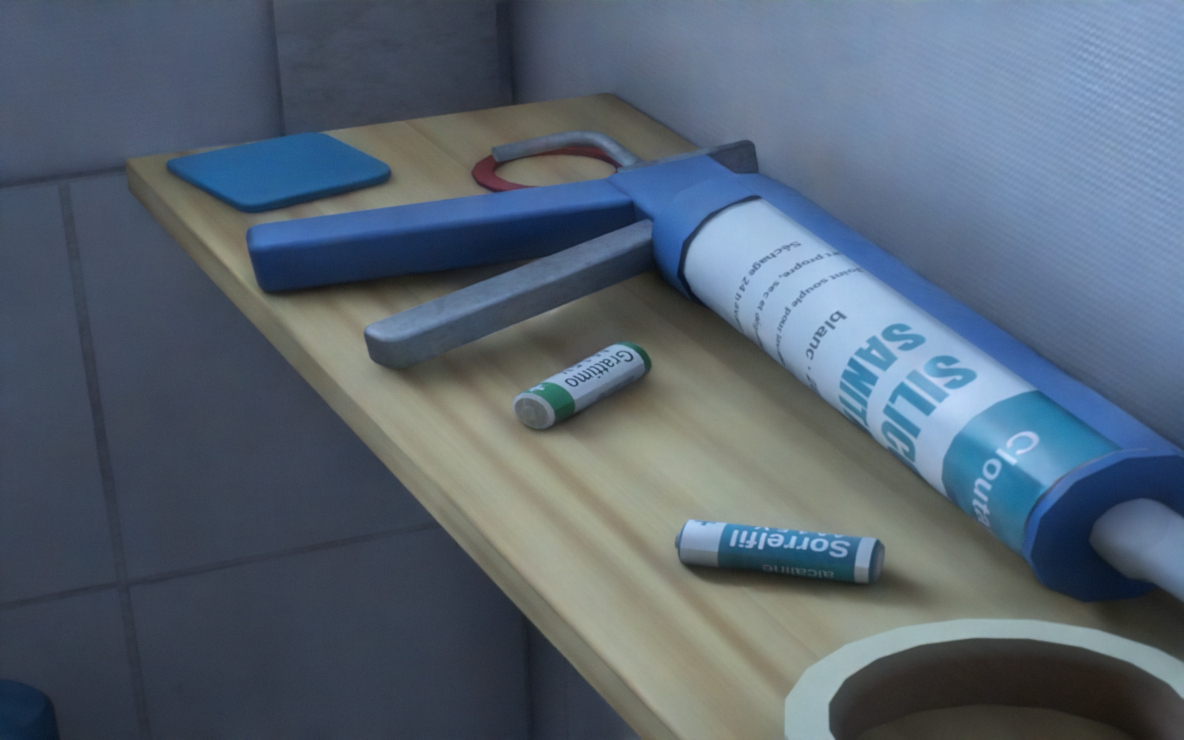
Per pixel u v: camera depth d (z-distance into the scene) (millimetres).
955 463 686
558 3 1098
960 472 684
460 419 781
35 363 1144
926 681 620
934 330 728
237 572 1236
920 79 840
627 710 646
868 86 873
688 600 677
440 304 815
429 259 871
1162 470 654
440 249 870
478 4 1138
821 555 678
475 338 814
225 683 1265
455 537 739
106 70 1098
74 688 1235
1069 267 787
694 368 812
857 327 743
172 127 1122
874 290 756
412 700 1312
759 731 618
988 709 625
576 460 754
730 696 633
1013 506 662
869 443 760
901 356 723
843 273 769
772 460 751
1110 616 665
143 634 1234
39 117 1098
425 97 1151
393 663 1296
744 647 654
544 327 844
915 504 724
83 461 1177
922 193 858
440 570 1279
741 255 801
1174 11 707
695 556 686
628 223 871
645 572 691
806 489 734
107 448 1179
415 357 802
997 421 682
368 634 1282
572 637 669
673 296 866
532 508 727
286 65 1119
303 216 942
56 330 1140
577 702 1276
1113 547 649
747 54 949
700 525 689
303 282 871
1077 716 621
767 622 666
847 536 682
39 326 1136
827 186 918
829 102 901
